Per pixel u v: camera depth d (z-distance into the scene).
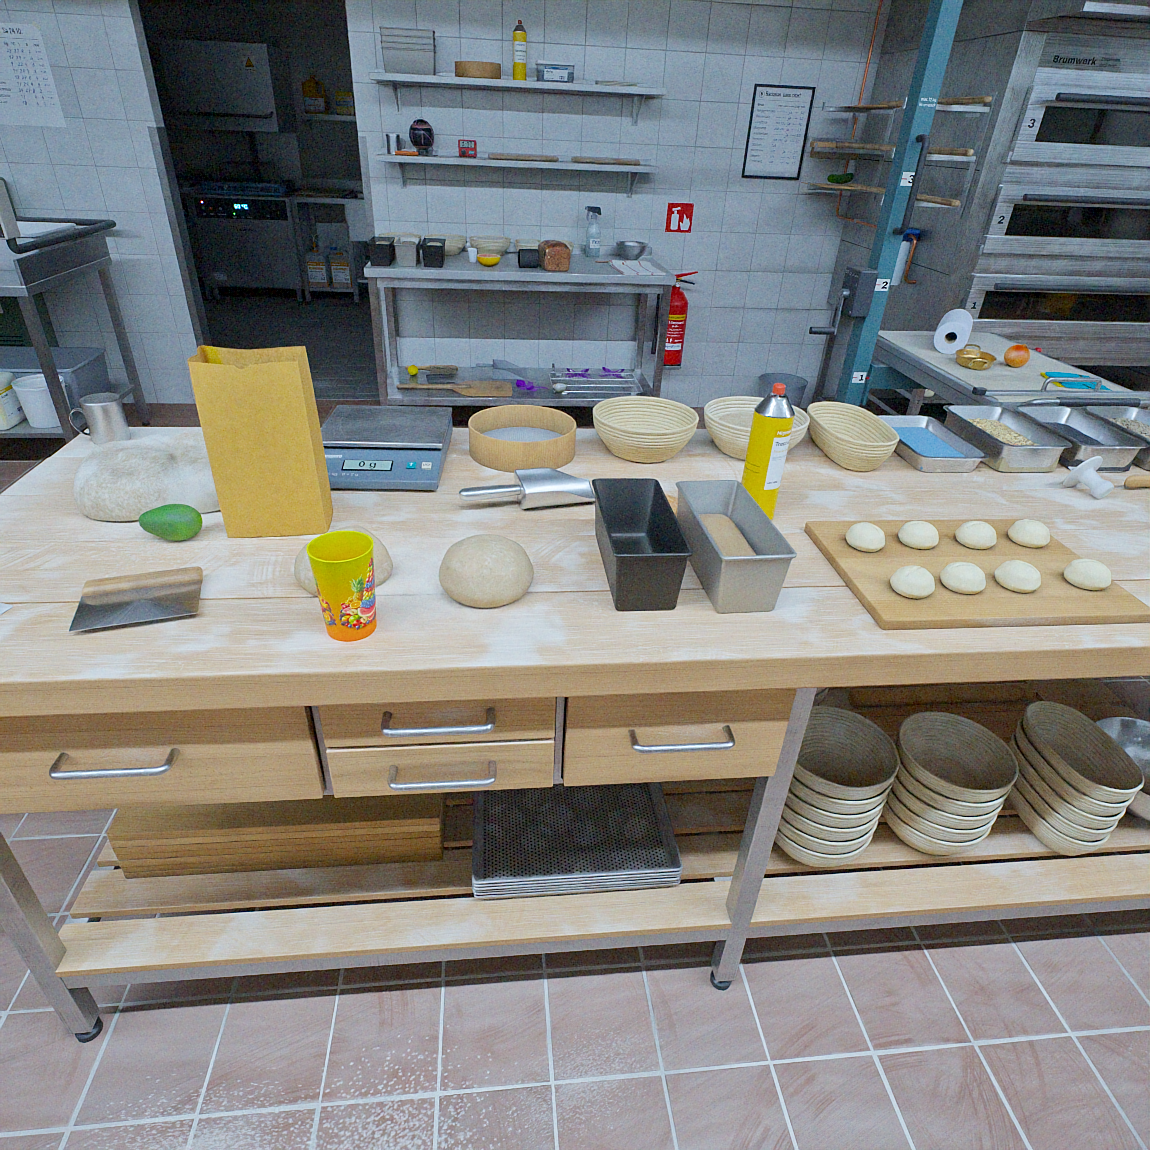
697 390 4.561
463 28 3.491
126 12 3.336
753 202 4.024
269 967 1.290
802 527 1.281
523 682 0.939
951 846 1.434
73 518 1.199
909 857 1.502
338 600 0.908
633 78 3.666
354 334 5.812
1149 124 3.630
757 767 1.112
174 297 3.981
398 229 3.917
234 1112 1.267
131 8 3.347
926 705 1.911
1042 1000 1.491
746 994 1.476
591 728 1.034
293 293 7.038
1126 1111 1.325
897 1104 1.320
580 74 3.635
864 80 3.736
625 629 0.997
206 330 4.164
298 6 6.053
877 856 1.501
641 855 1.427
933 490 1.441
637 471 1.460
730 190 3.981
